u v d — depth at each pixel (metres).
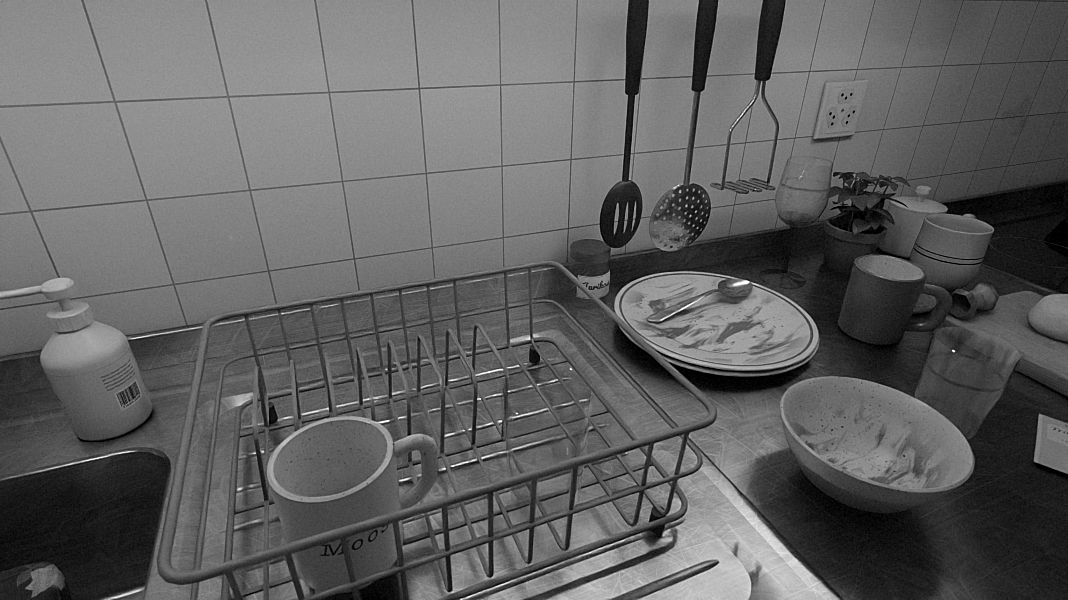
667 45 0.756
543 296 0.848
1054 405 0.631
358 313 0.744
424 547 0.464
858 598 0.424
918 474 0.507
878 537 0.472
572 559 0.452
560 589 0.432
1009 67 1.038
